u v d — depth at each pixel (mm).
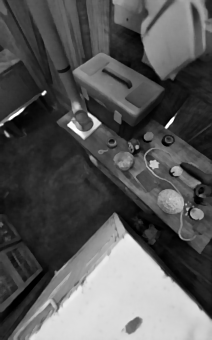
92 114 605
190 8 163
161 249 1092
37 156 1452
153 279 341
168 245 1051
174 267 837
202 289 579
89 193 1284
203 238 417
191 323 304
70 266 762
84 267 484
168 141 538
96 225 1186
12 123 1523
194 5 160
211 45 235
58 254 1128
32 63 1279
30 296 793
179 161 508
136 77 424
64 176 1356
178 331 301
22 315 675
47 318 341
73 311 329
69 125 576
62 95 1299
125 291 337
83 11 453
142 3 264
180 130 542
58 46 265
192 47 173
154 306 322
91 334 311
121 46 436
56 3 508
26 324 339
